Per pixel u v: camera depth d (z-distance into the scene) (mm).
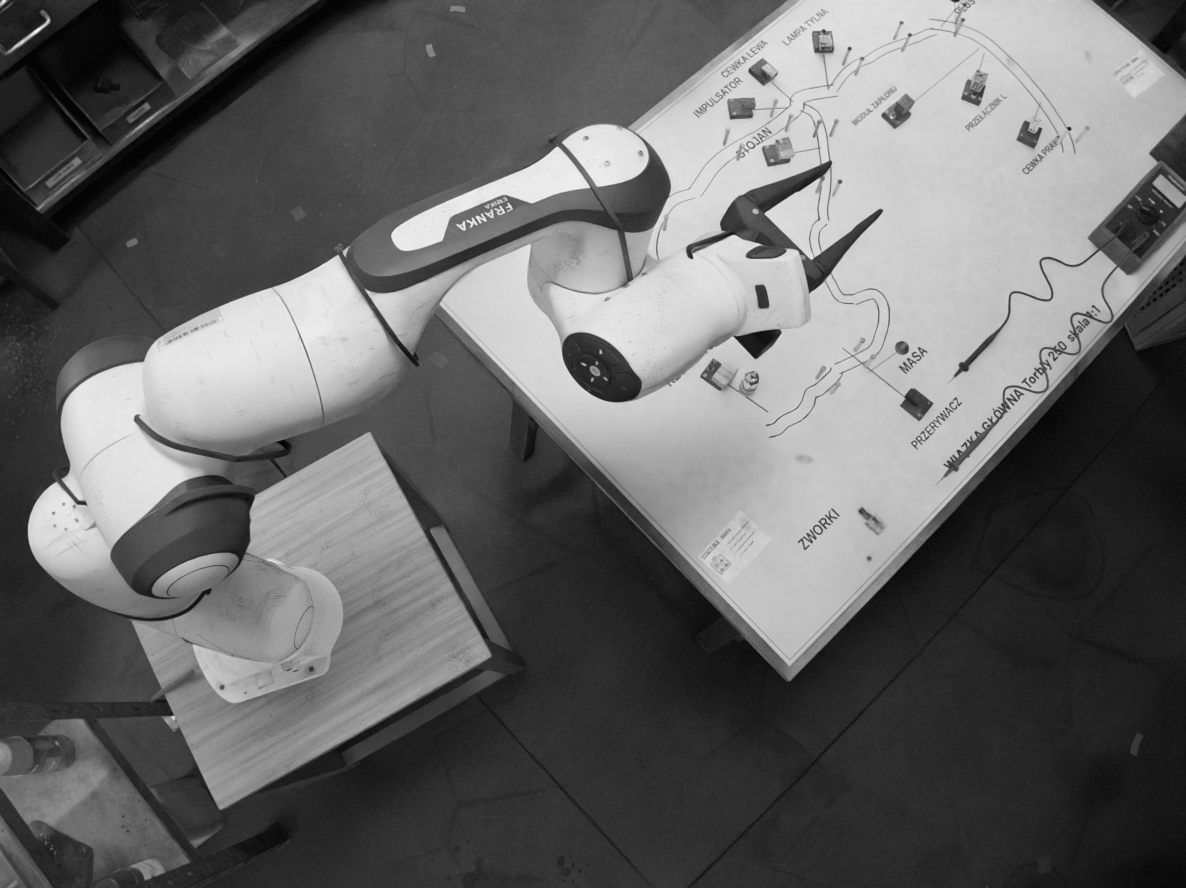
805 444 1307
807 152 1425
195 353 619
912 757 1958
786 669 1229
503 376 1334
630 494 1290
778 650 1235
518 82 2381
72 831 1500
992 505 2097
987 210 1400
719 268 759
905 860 1903
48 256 2266
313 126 2352
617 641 2025
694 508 1285
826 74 1461
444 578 1329
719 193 1406
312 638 1231
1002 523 2086
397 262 641
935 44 1478
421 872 1903
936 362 1337
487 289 1368
